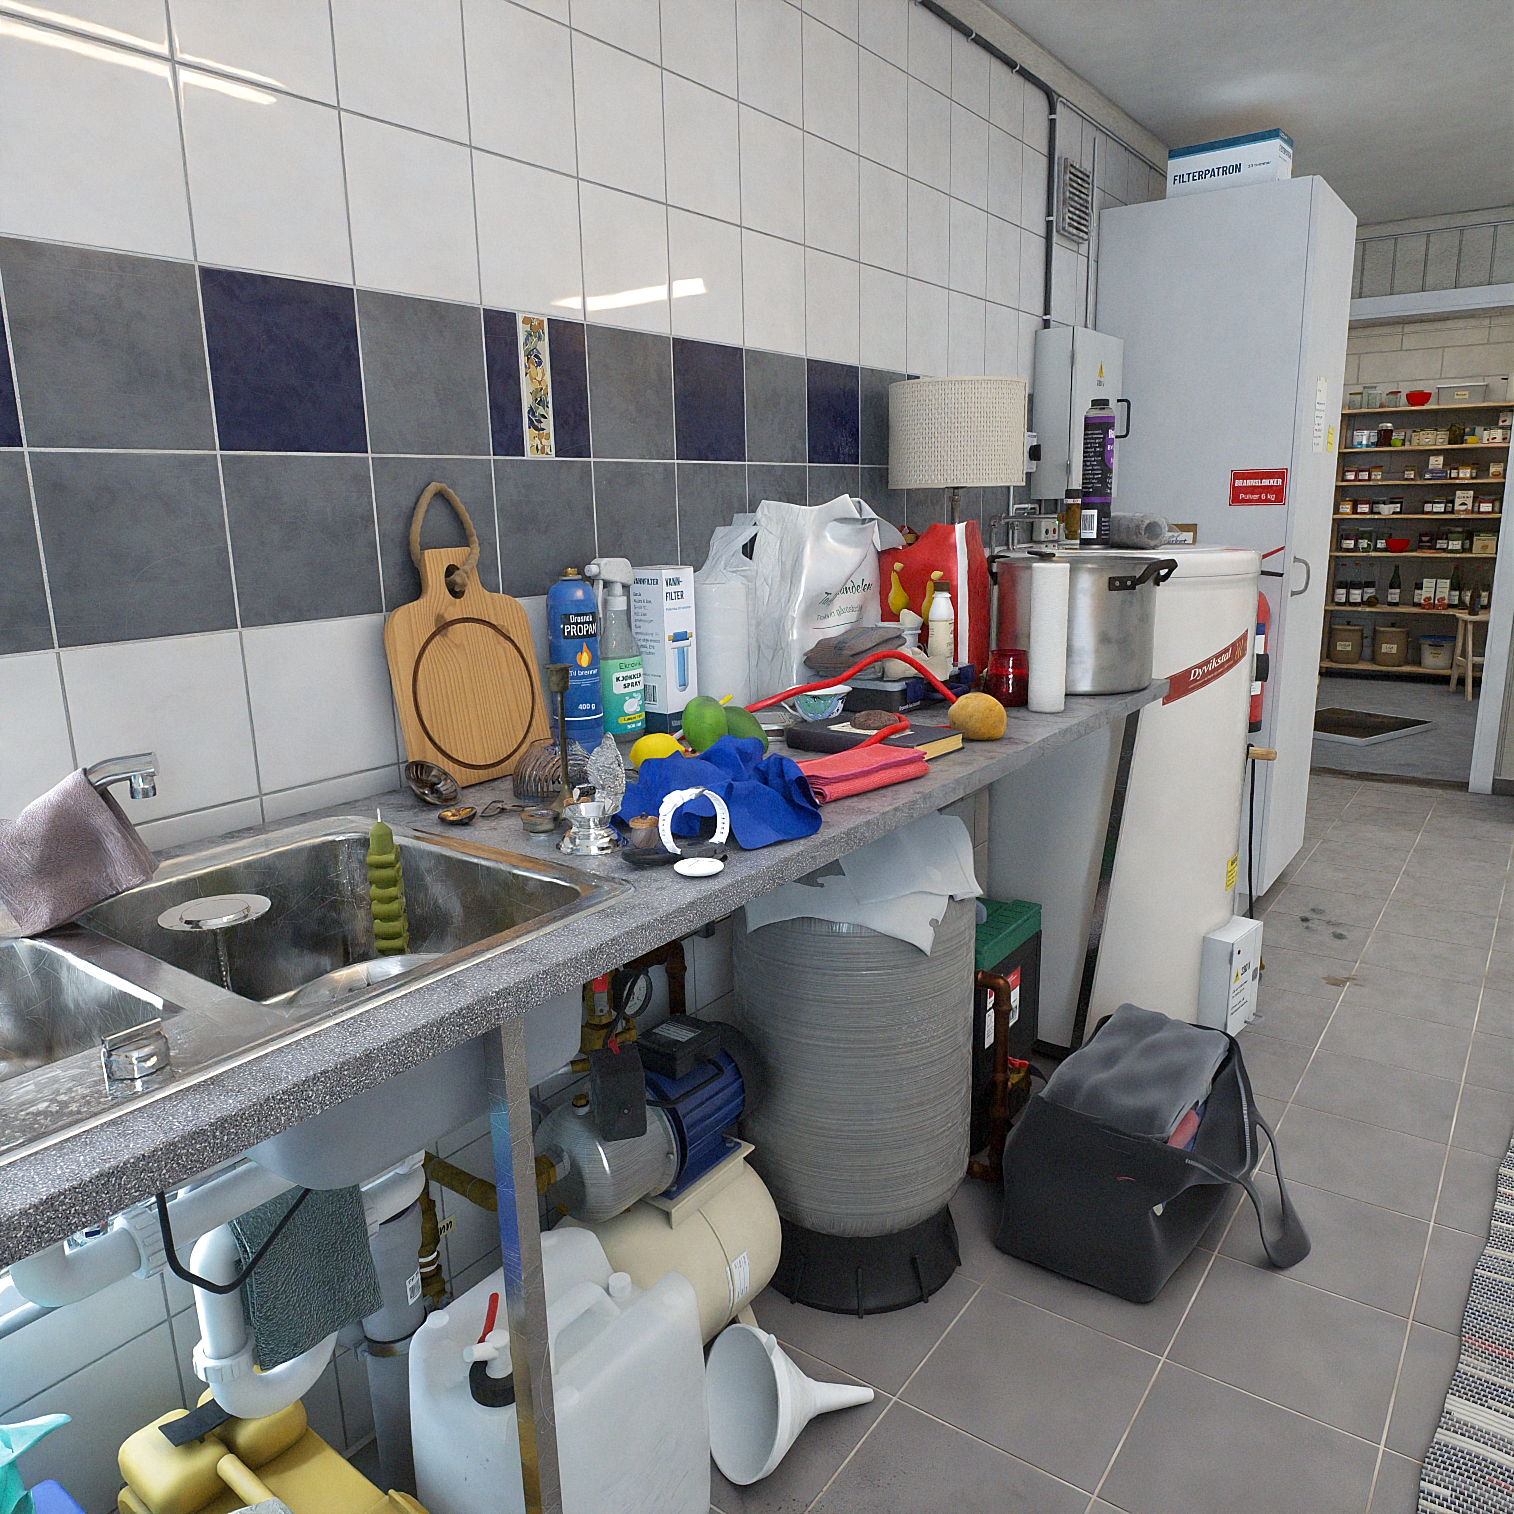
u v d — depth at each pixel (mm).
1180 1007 2507
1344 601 7709
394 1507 1089
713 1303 1596
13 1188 618
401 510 1455
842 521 2053
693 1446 1341
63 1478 1238
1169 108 3182
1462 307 4494
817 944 1661
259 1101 710
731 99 1885
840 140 2153
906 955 1663
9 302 1068
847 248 2215
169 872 1160
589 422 1708
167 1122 684
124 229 1143
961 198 2567
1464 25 2622
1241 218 3029
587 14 1606
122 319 1152
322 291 1329
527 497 1625
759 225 1983
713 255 1892
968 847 1756
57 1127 673
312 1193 1140
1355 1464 1498
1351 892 3653
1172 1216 1894
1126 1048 2087
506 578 1611
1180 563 2269
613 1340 1251
